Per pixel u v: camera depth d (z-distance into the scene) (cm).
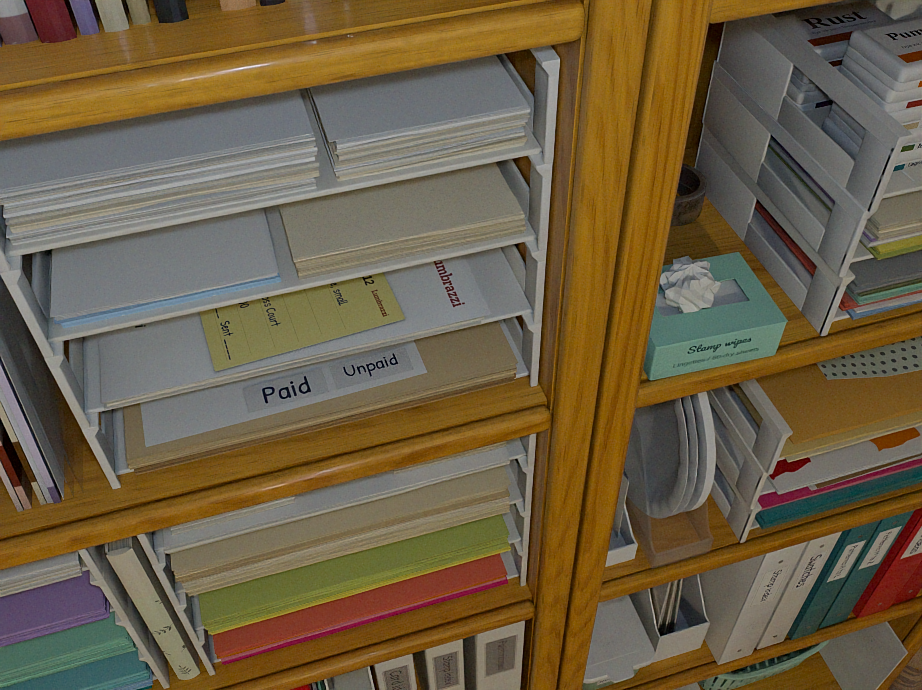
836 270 71.3
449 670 100.9
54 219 51.5
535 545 87.9
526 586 95.7
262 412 67.7
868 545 111.2
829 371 90.5
